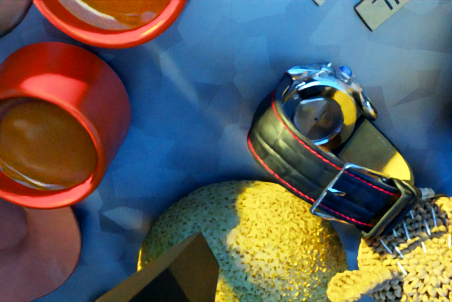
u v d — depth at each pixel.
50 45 0.202
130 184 0.268
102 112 0.190
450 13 0.222
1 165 0.200
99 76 0.201
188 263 0.084
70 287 0.310
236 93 0.241
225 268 0.222
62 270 0.278
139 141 0.254
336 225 0.289
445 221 0.189
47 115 0.191
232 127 0.251
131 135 0.252
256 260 0.222
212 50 0.228
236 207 0.233
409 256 0.189
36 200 0.200
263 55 0.230
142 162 0.261
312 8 0.219
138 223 0.284
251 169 0.266
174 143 0.255
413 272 0.188
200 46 0.227
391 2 0.216
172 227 0.240
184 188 0.271
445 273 0.183
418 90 0.243
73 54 0.200
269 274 0.223
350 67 0.235
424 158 0.265
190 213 0.239
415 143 0.260
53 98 0.173
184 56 0.229
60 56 0.196
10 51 0.225
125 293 0.071
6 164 0.201
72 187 0.205
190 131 0.251
